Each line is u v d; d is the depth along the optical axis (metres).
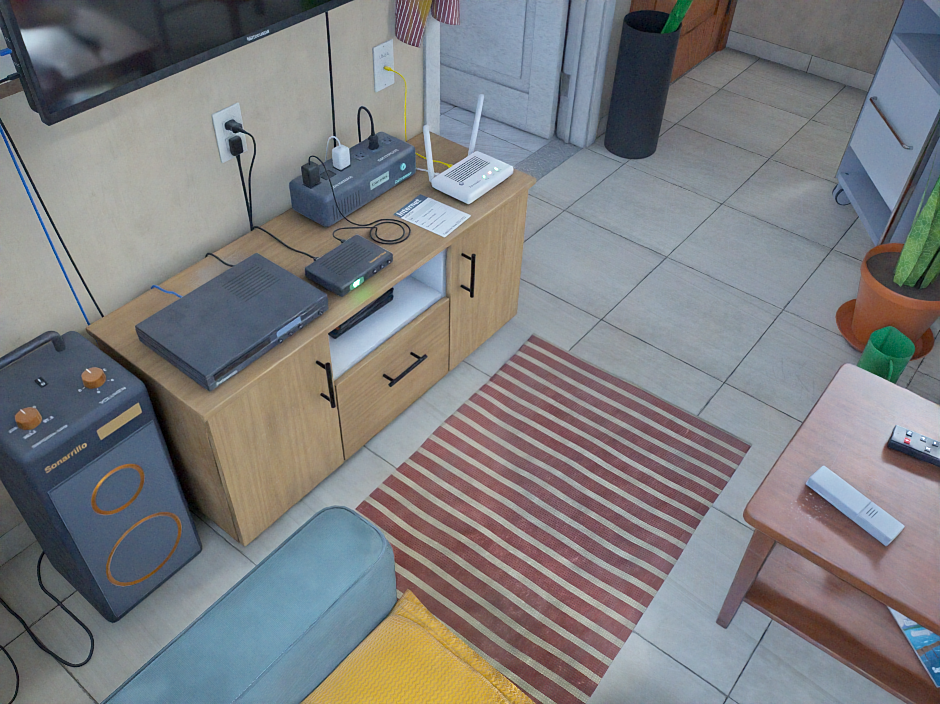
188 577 1.813
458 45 3.175
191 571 1.824
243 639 1.078
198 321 1.570
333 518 1.224
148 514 1.626
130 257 1.716
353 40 1.937
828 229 2.819
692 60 3.622
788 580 1.689
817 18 3.522
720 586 1.833
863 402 1.667
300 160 1.980
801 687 1.674
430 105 2.263
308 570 1.155
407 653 1.196
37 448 1.352
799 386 2.281
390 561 1.217
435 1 1.968
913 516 1.471
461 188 1.947
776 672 1.695
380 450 2.081
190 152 1.714
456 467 2.042
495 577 1.828
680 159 3.118
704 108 3.410
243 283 1.653
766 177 3.044
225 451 1.580
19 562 1.828
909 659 1.575
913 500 1.496
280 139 1.898
